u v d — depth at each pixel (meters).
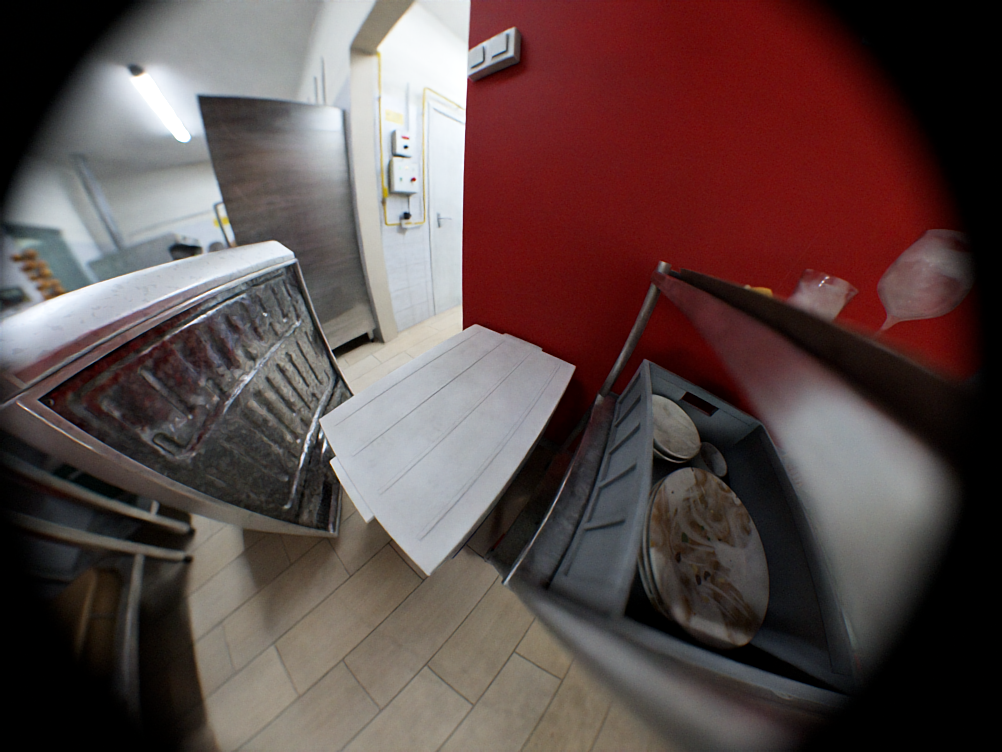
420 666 0.186
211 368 0.192
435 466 0.301
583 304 0.470
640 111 0.138
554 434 0.799
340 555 0.423
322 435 0.593
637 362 0.437
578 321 0.504
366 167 0.744
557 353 0.602
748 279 0.171
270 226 0.567
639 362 0.433
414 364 0.516
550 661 0.199
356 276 1.177
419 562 0.176
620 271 0.364
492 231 0.516
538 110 0.234
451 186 1.361
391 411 0.387
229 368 0.243
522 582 0.130
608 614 0.060
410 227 1.311
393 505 0.238
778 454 0.111
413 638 0.253
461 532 0.217
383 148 0.772
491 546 0.492
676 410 0.292
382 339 1.571
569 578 0.132
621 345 0.450
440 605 0.353
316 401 0.617
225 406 0.220
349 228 0.955
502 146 0.337
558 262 0.453
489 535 0.569
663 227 0.250
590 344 0.512
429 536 0.208
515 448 0.336
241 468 0.220
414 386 0.451
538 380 0.486
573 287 0.464
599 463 0.302
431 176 1.154
